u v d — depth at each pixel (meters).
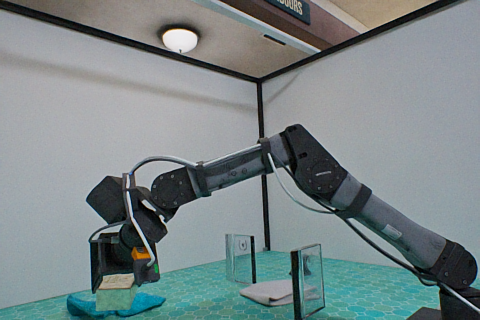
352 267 1.145
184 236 1.273
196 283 1.028
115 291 0.575
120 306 0.577
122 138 1.143
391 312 0.713
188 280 1.070
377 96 1.188
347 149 1.274
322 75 1.375
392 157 1.139
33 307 0.864
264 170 0.519
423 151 1.063
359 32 2.726
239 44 2.950
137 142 1.180
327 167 0.497
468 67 0.975
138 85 1.207
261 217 1.579
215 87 1.465
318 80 1.389
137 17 2.439
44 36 1.007
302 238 1.427
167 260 1.212
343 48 1.300
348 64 1.283
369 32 1.202
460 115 0.987
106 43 1.140
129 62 1.192
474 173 0.955
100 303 0.571
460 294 0.493
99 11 2.340
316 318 0.699
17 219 0.910
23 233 0.916
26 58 0.967
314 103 1.401
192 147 1.344
